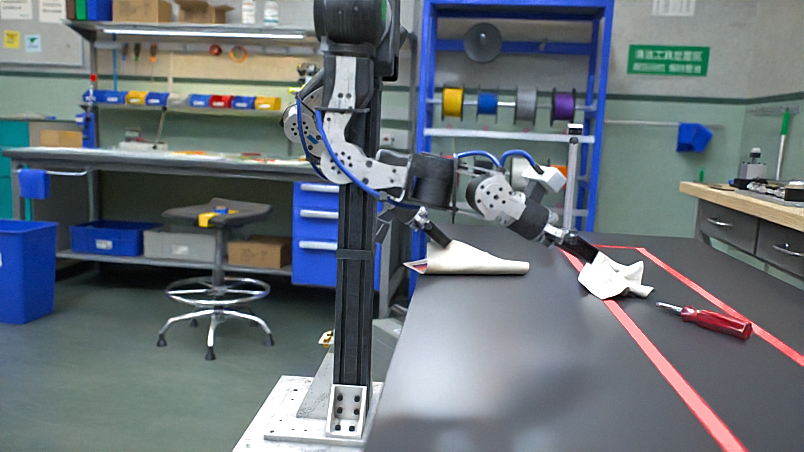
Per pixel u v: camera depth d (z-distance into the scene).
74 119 3.969
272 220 3.888
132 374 2.515
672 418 0.684
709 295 1.232
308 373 2.606
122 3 3.538
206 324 3.162
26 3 3.886
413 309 1.046
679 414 0.695
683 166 3.519
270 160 3.209
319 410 1.148
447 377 0.768
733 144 3.467
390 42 1.009
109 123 3.942
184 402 2.291
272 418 1.168
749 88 3.391
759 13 3.325
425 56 3.164
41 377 2.447
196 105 3.614
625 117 3.523
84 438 2.006
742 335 0.961
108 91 3.720
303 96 1.215
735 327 0.968
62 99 3.961
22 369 2.514
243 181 3.877
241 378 2.525
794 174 2.827
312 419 1.149
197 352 2.781
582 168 3.531
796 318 1.099
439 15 3.518
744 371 0.834
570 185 1.912
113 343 2.843
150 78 3.864
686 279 1.363
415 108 3.673
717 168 3.496
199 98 3.739
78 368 2.549
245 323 3.205
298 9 3.683
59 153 3.179
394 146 3.661
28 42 3.920
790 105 2.909
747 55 3.394
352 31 0.897
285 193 3.852
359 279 1.108
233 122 3.833
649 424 0.667
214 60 3.794
